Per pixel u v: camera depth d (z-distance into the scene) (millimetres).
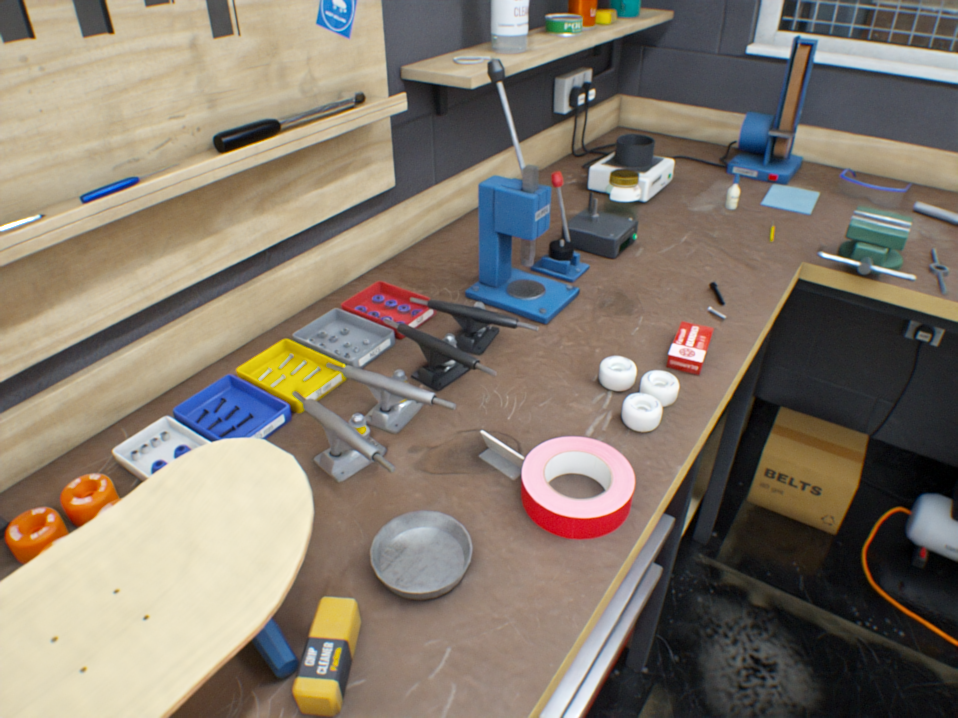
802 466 1804
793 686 1494
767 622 1633
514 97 1531
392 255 1310
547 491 753
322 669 578
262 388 945
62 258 773
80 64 718
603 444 815
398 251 1322
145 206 763
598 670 1098
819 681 1501
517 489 805
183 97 836
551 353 1038
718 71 1802
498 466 837
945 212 1435
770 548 1820
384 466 764
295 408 918
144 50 773
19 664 466
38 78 687
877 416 2011
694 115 1877
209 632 487
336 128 973
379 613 667
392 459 849
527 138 1640
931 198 1557
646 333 1081
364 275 1251
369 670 617
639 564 1106
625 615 1183
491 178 1105
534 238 1080
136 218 837
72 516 742
